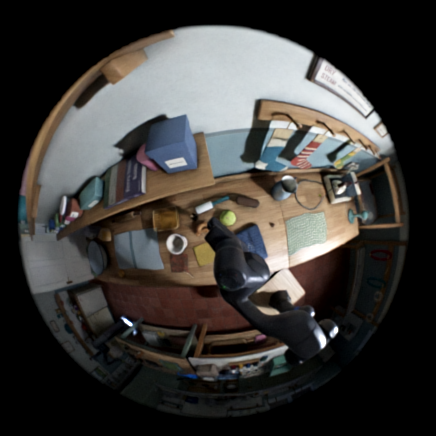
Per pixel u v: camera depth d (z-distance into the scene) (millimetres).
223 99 216
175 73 112
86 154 220
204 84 161
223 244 362
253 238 717
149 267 803
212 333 1570
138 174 329
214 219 477
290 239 721
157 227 766
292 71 79
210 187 798
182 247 708
